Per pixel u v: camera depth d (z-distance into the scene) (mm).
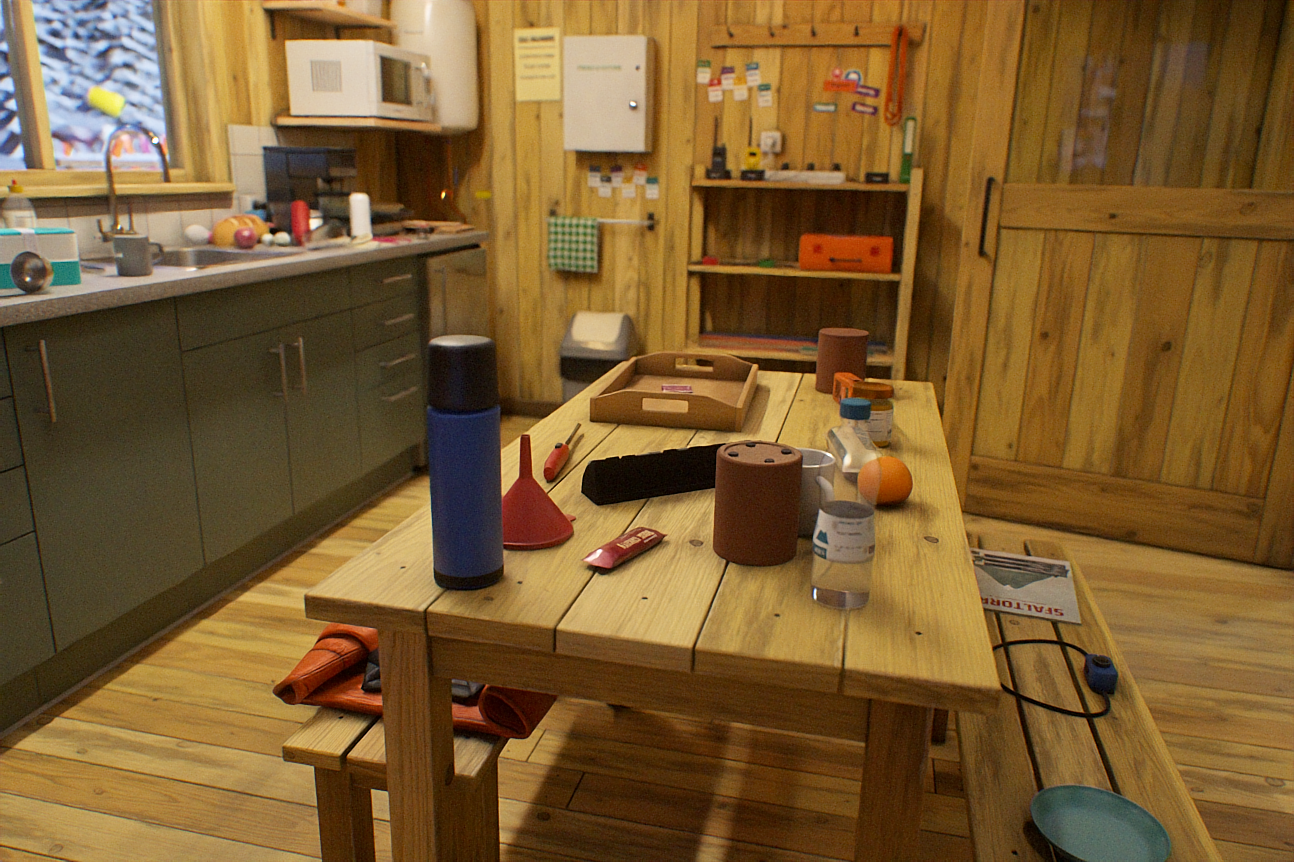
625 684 1007
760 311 4205
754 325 4228
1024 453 3275
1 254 1987
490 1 4134
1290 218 2760
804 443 1573
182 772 1891
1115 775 1211
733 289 4208
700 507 1267
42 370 1894
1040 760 1237
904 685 859
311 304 2842
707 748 2006
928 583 1048
